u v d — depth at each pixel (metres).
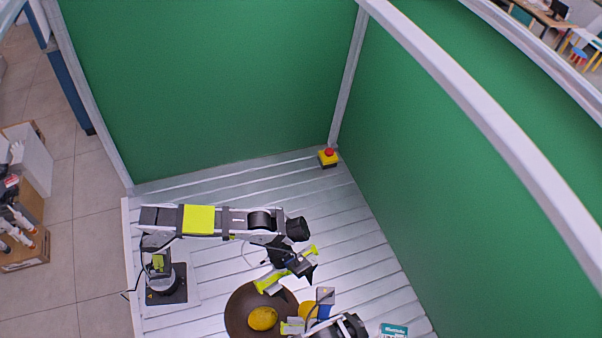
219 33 0.905
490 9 0.552
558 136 0.511
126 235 1.129
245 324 0.978
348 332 0.632
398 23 0.402
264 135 1.322
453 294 0.899
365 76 1.119
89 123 2.311
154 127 1.083
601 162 0.438
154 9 0.774
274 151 1.426
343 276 1.136
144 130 1.076
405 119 0.962
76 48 0.760
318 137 1.458
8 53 3.073
